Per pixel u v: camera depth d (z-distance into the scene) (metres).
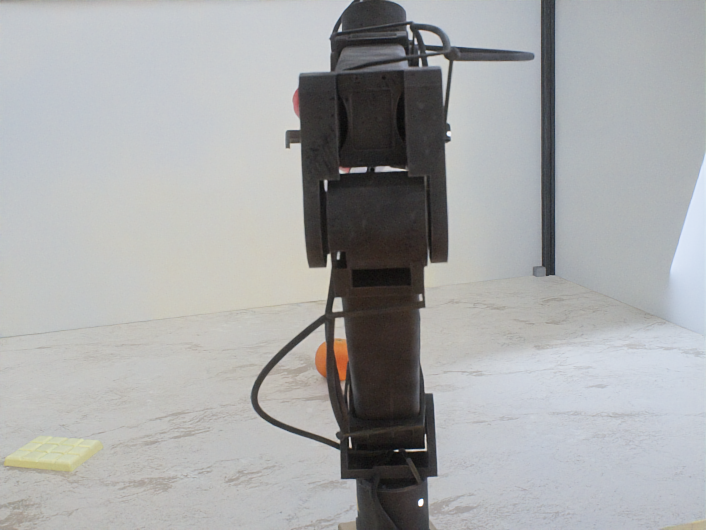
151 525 0.815
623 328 1.345
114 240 1.486
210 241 1.531
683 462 0.888
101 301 1.499
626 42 1.400
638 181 1.408
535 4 1.612
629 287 1.465
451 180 1.633
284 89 1.516
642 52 1.362
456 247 1.661
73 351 1.370
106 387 1.197
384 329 0.594
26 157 1.422
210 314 1.548
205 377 1.218
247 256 1.554
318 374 1.207
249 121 1.510
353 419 0.706
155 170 1.482
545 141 1.650
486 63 1.607
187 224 1.514
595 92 1.503
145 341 1.404
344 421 0.679
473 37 1.591
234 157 1.514
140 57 1.441
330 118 0.511
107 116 1.445
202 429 1.035
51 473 0.937
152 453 0.975
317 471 0.910
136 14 1.427
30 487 0.906
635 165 1.412
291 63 1.510
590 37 1.500
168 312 1.534
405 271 0.551
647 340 1.282
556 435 0.968
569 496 0.830
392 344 0.610
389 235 0.510
